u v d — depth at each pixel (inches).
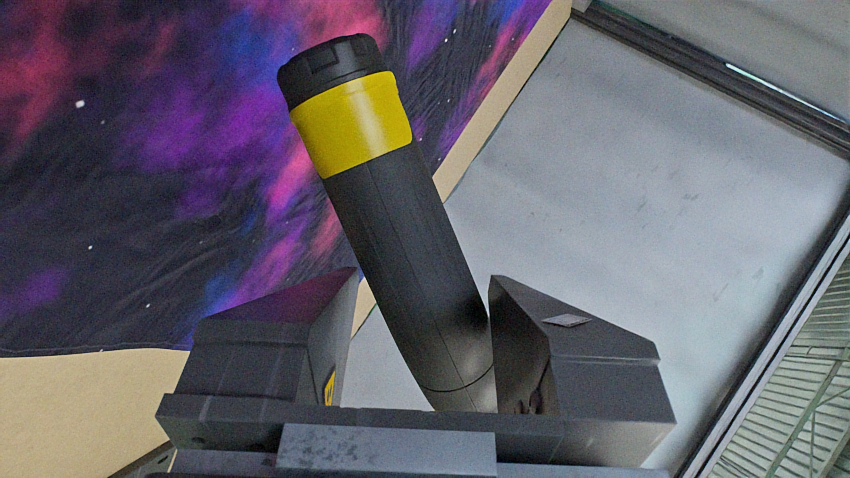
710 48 34.45
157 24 10.78
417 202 6.97
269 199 18.15
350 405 37.17
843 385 202.96
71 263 12.44
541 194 36.82
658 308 34.28
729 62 34.80
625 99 36.80
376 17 16.87
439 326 7.20
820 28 27.63
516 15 28.61
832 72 30.22
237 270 19.02
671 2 33.09
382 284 7.21
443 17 21.53
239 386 4.09
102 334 14.79
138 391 18.02
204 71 12.63
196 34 11.84
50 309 12.69
